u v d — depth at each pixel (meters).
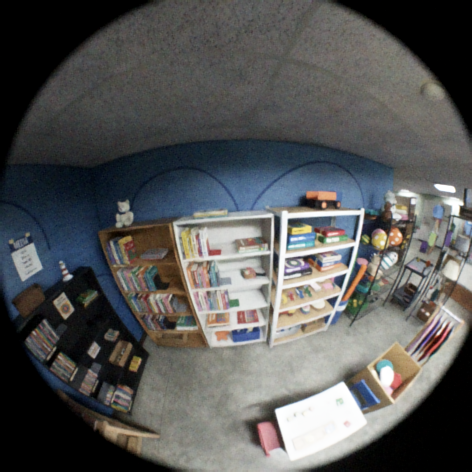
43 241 0.388
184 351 1.341
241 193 1.194
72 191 0.675
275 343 1.380
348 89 0.315
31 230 0.280
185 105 0.499
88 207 0.890
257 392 0.866
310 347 1.305
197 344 1.398
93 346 0.581
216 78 0.348
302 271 1.149
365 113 0.439
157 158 0.996
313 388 0.796
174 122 0.641
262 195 1.223
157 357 1.183
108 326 0.882
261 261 1.421
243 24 0.115
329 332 1.447
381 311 1.452
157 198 1.100
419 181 1.548
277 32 0.136
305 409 0.441
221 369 1.144
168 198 1.116
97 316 0.764
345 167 1.235
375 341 1.042
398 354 0.497
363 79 0.223
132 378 0.764
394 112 0.309
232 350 1.398
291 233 1.046
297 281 1.111
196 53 0.208
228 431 0.455
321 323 1.482
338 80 0.283
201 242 1.003
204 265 1.095
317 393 0.728
